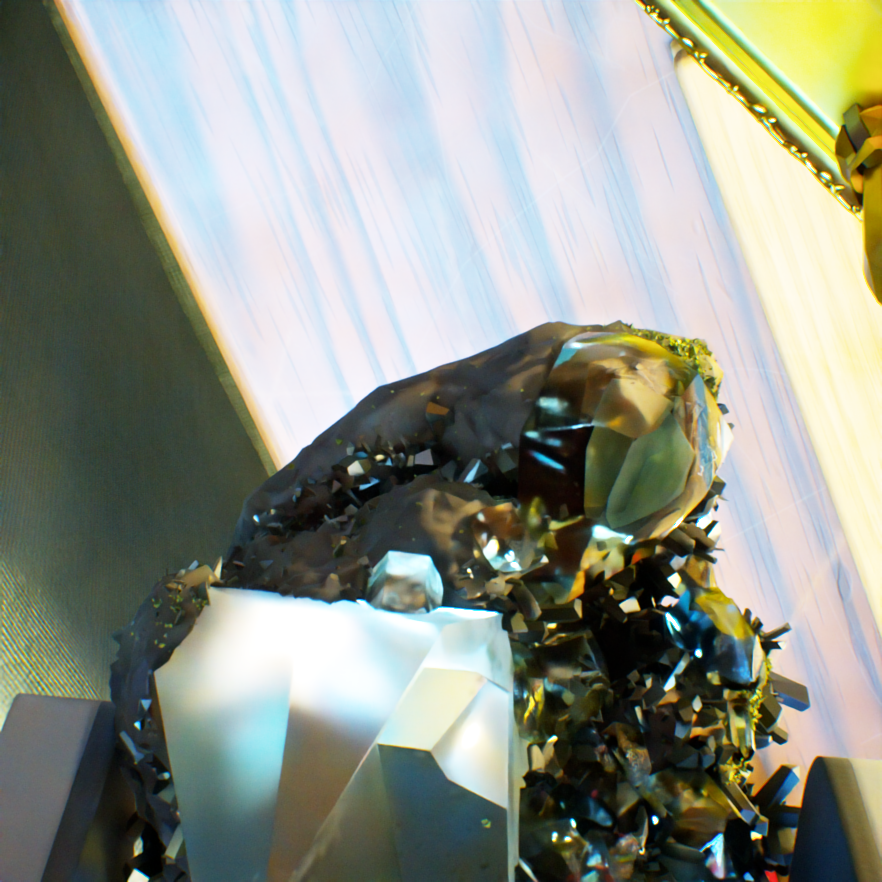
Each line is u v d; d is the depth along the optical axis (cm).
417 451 12.6
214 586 11.8
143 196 74.8
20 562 47.6
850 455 37.2
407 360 37.7
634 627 12.9
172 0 34.1
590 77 34.6
